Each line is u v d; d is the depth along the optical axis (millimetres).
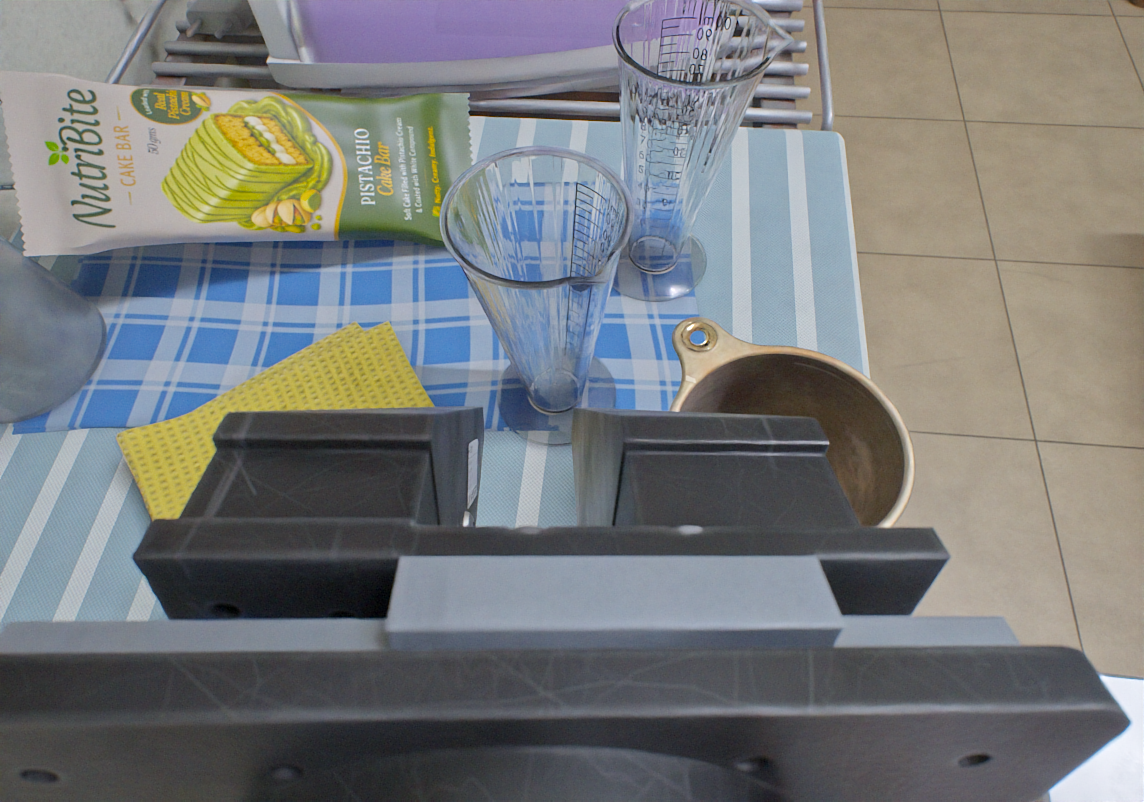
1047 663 58
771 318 315
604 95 650
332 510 73
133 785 59
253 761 56
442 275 330
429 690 54
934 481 1120
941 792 66
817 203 345
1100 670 984
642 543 67
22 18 372
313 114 298
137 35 427
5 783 57
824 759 60
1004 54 1580
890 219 1370
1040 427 1157
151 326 322
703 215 344
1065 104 1501
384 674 55
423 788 54
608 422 97
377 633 64
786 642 62
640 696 54
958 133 1471
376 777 56
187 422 279
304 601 69
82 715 51
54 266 343
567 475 283
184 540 65
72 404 303
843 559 67
